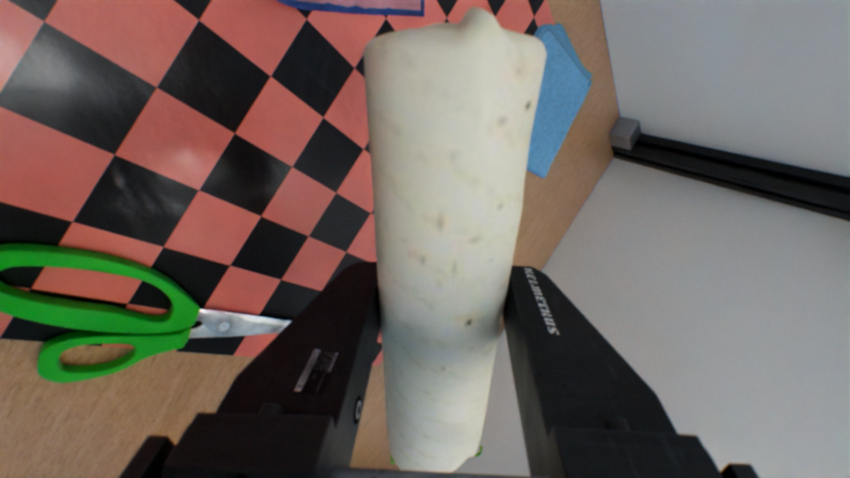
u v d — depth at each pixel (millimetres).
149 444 85
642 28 426
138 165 200
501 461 593
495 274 117
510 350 135
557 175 547
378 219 113
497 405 628
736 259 514
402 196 99
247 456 77
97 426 247
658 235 580
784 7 322
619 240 611
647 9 400
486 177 93
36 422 221
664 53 440
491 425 622
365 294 130
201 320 257
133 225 210
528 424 105
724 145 525
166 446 86
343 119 270
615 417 91
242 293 276
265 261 278
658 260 568
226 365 296
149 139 198
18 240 180
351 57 254
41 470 235
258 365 105
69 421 233
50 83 165
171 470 76
